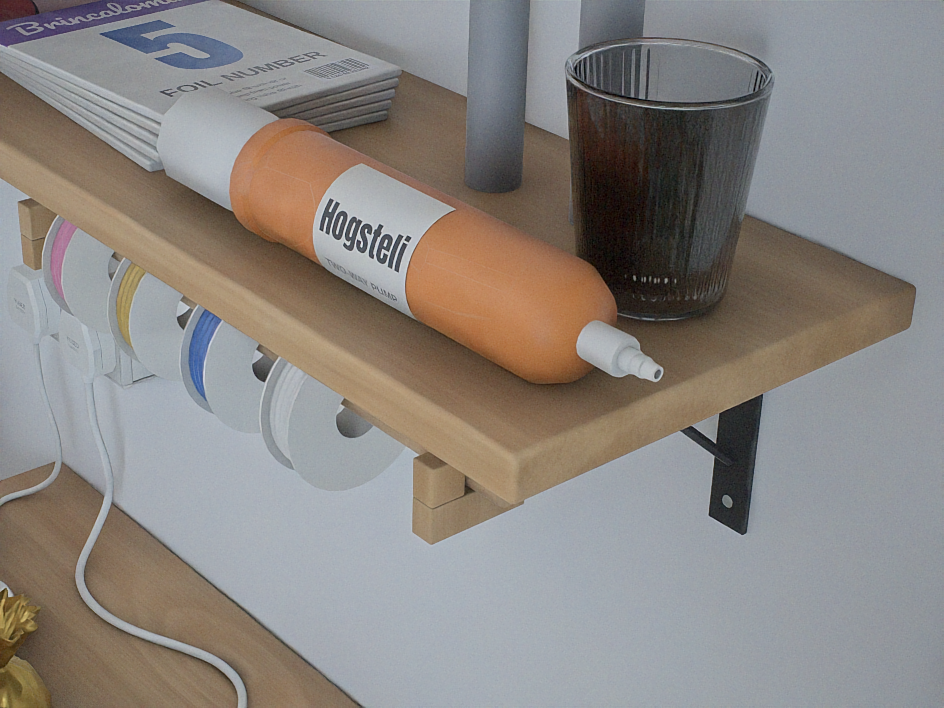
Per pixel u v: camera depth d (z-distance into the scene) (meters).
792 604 0.898
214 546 1.374
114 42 0.960
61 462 1.465
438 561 1.137
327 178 0.740
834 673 0.889
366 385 0.696
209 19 1.002
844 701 0.889
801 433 0.859
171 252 0.787
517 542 1.065
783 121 0.812
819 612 0.884
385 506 1.167
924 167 0.759
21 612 1.188
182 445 1.366
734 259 0.792
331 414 0.901
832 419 0.841
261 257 0.779
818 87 0.791
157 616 1.345
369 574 1.207
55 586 1.376
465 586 1.121
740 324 0.735
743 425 0.879
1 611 1.196
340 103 0.916
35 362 1.409
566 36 0.906
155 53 0.945
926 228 0.767
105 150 0.887
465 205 0.713
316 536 1.248
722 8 0.821
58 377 1.508
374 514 1.180
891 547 0.835
